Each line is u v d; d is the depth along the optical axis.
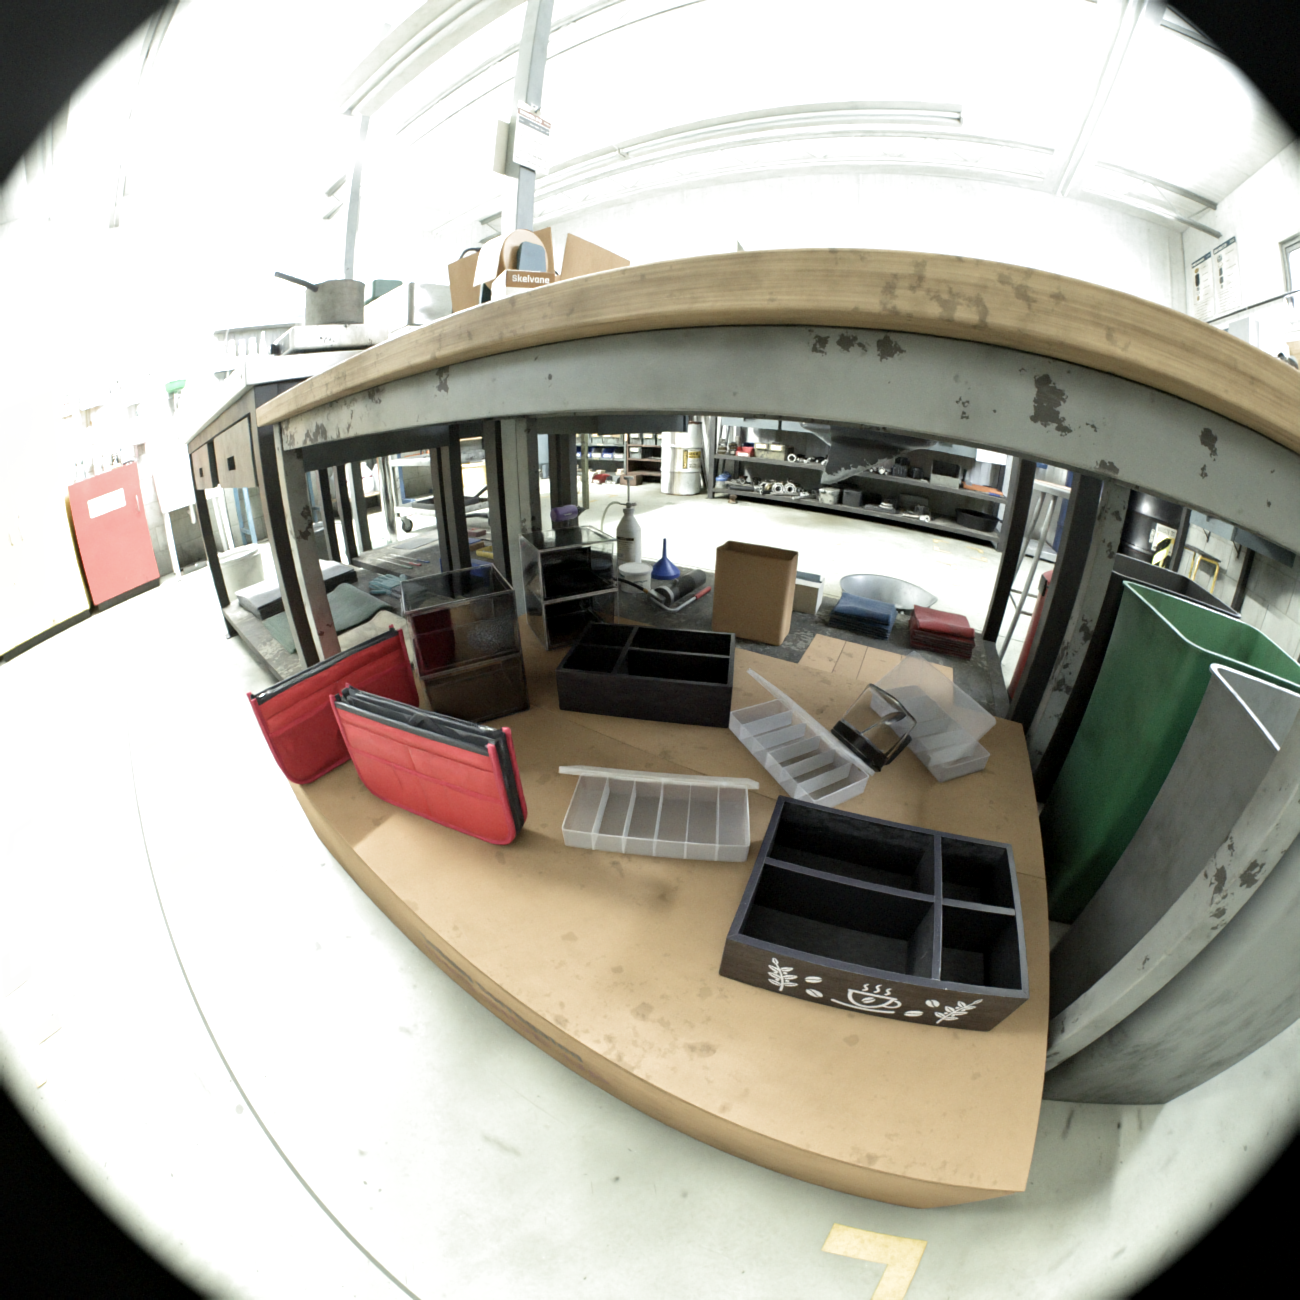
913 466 3.579
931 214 2.727
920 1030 0.325
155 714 1.005
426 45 0.738
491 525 1.255
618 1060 0.322
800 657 1.220
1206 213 1.007
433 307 0.940
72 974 0.248
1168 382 0.112
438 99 1.665
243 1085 0.294
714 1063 0.321
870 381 0.206
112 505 1.726
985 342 0.168
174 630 1.584
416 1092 0.388
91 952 0.315
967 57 0.998
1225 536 1.255
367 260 3.185
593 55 1.514
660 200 3.789
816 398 0.223
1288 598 1.081
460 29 0.714
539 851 0.548
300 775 0.579
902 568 2.483
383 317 0.943
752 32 1.267
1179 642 0.389
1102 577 0.582
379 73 0.810
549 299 0.237
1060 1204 0.162
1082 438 0.160
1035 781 0.870
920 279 0.149
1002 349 0.166
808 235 3.348
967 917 0.376
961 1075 0.270
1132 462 0.149
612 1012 0.367
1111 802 0.494
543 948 0.427
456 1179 0.290
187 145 0.772
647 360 0.260
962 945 0.393
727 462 4.693
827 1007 0.365
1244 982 0.137
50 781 0.591
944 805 0.609
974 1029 0.308
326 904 0.629
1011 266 0.126
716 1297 0.175
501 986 0.381
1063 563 0.687
